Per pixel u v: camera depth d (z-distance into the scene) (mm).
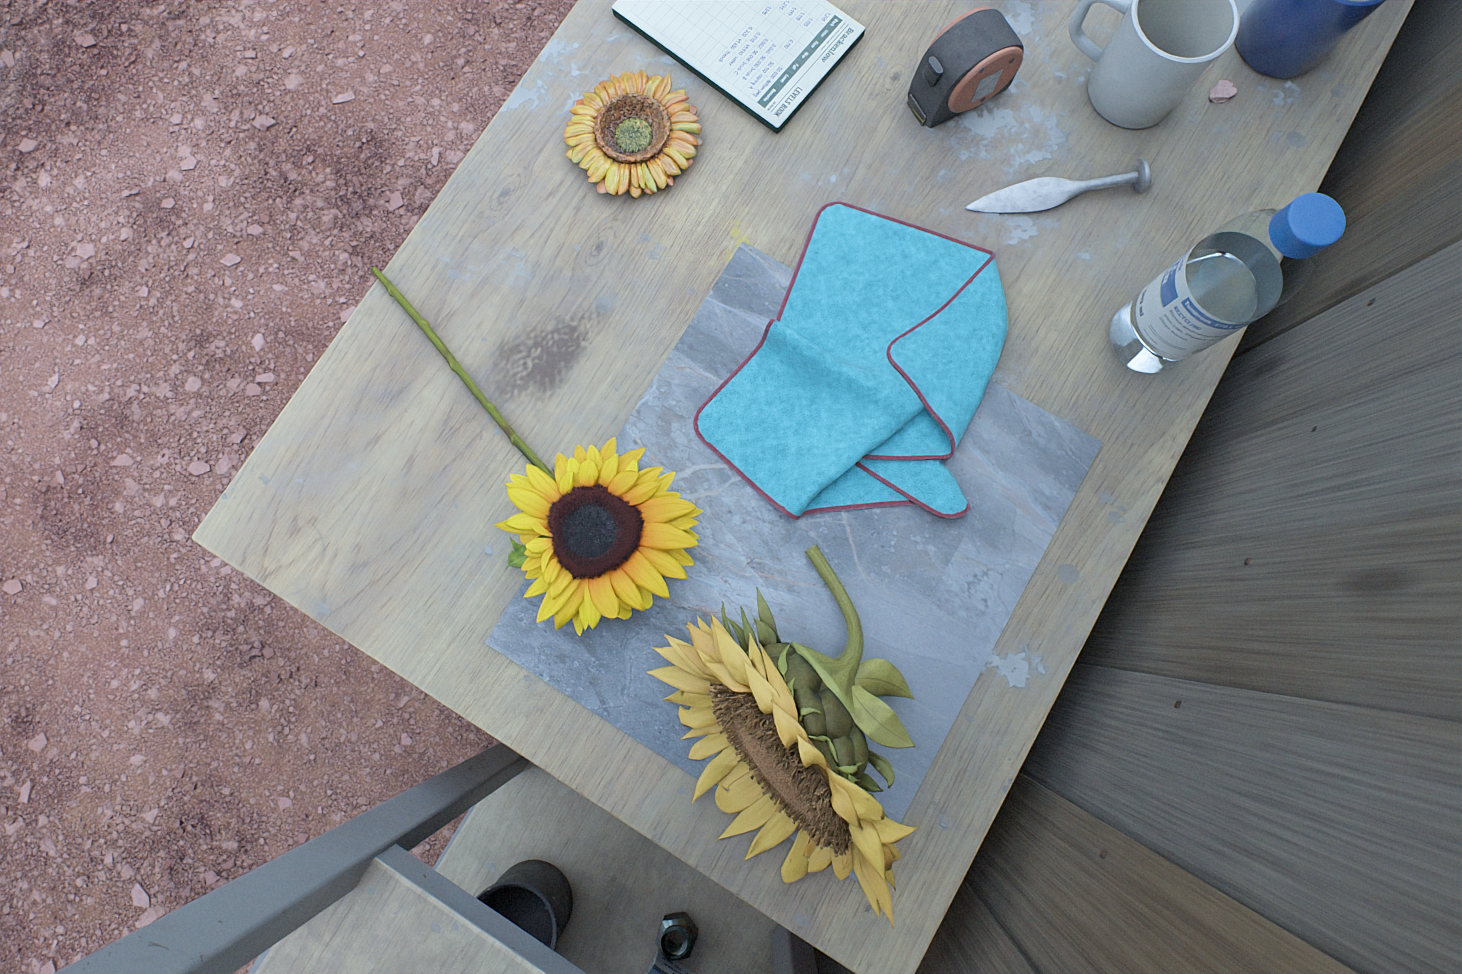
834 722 525
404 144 1700
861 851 503
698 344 689
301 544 663
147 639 1519
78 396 1605
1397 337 530
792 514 650
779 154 722
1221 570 571
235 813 1460
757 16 734
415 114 1712
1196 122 724
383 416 682
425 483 671
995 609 646
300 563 660
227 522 667
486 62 1733
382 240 1663
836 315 690
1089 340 688
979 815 620
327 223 1671
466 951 546
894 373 662
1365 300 590
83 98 1728
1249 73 733
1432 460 434
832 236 704
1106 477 667
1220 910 394
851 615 622
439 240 710
